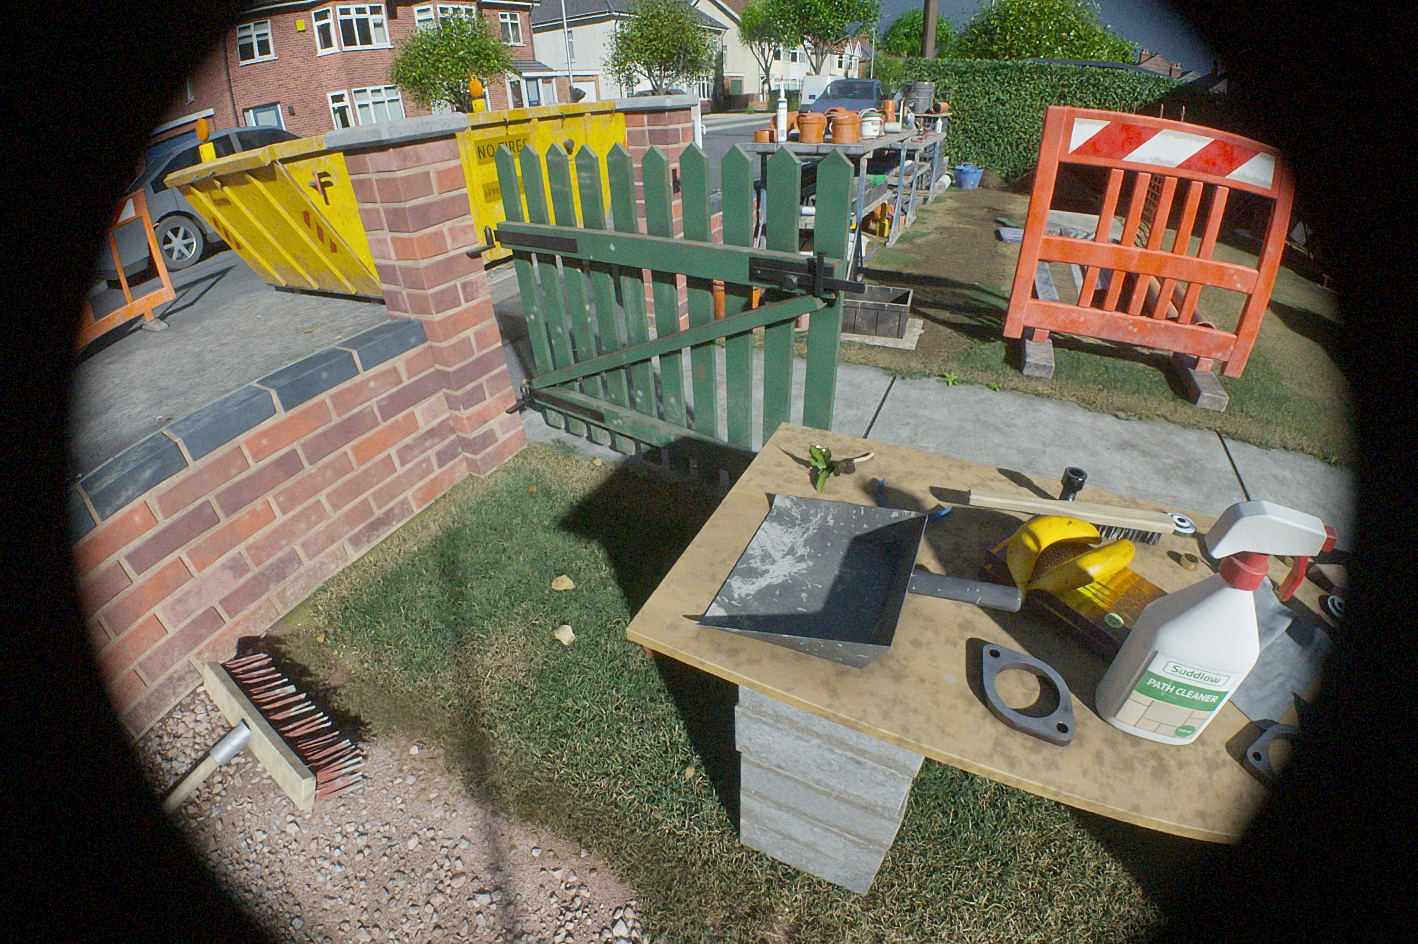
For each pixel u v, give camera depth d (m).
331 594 1.364
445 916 0.790
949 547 0.708
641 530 1.535
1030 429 1.913
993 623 0.605
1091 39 9.082
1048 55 9.235
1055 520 0.628
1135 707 0.464
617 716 1.088
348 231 2.886
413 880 0.833
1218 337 2.017
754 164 8.818
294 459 1.268
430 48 14.413
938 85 6.708
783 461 0.883
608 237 1.333
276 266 3.506
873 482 0.829
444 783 0.976
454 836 0.898
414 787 0.968
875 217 4.515
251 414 1.152
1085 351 2.437
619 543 1.495
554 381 1.721
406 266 1.434
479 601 1.340
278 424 1.214
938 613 0.621
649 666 1.172
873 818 0.662
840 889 0.820
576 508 1.620
